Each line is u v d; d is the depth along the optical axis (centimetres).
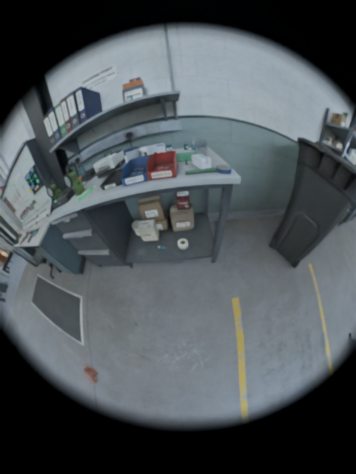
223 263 110.3
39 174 36.9
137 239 115.3
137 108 47.3
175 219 106.3
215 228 137.8
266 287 86.7
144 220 105.3
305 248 70.2
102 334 58.0
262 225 134.8
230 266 107.5
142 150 63.5
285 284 82.3
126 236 111.1
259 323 63.9
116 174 58.2
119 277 105.5
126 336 62.9
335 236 94.3
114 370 27.9
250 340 53.7
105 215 77.5
